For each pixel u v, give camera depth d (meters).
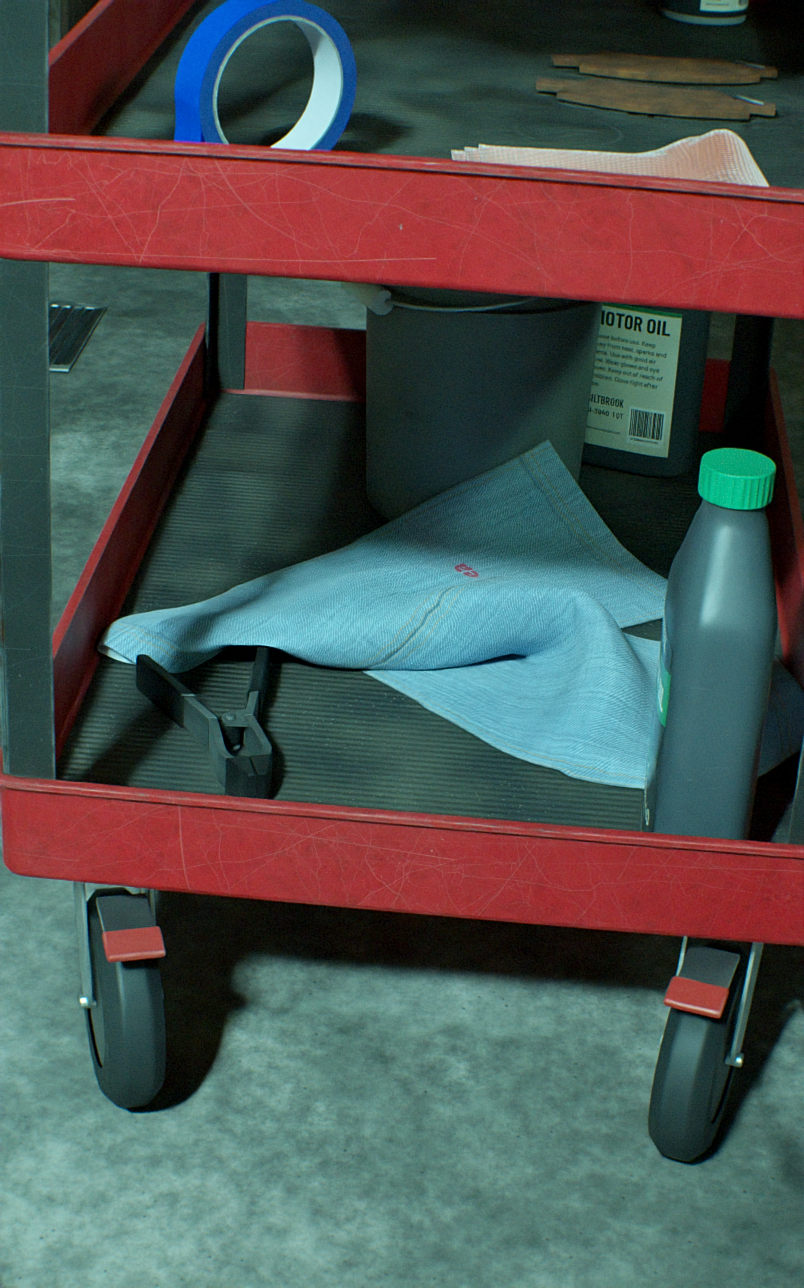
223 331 1.871
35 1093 1.350
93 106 1.321
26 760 1.235
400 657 1.467
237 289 1.854
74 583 1.938
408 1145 1.329
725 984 1.256
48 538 1.175
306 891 1.254
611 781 1.376
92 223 1.093
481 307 1.561
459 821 1.223
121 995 1.273
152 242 1.096
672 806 1.250
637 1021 1.445
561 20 1.617
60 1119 1.330
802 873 1.225
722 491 1.197
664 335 1.728
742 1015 1.295
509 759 1.399
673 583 1.238
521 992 1.466
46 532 1.173
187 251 1.096
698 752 1.231
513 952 1.505
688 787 1.242
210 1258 1.235
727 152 1.254
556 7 1.655
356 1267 1.235
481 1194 1.294
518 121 1.361
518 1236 1.264
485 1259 1.246
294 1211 1.273
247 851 1.246
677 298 1.088
